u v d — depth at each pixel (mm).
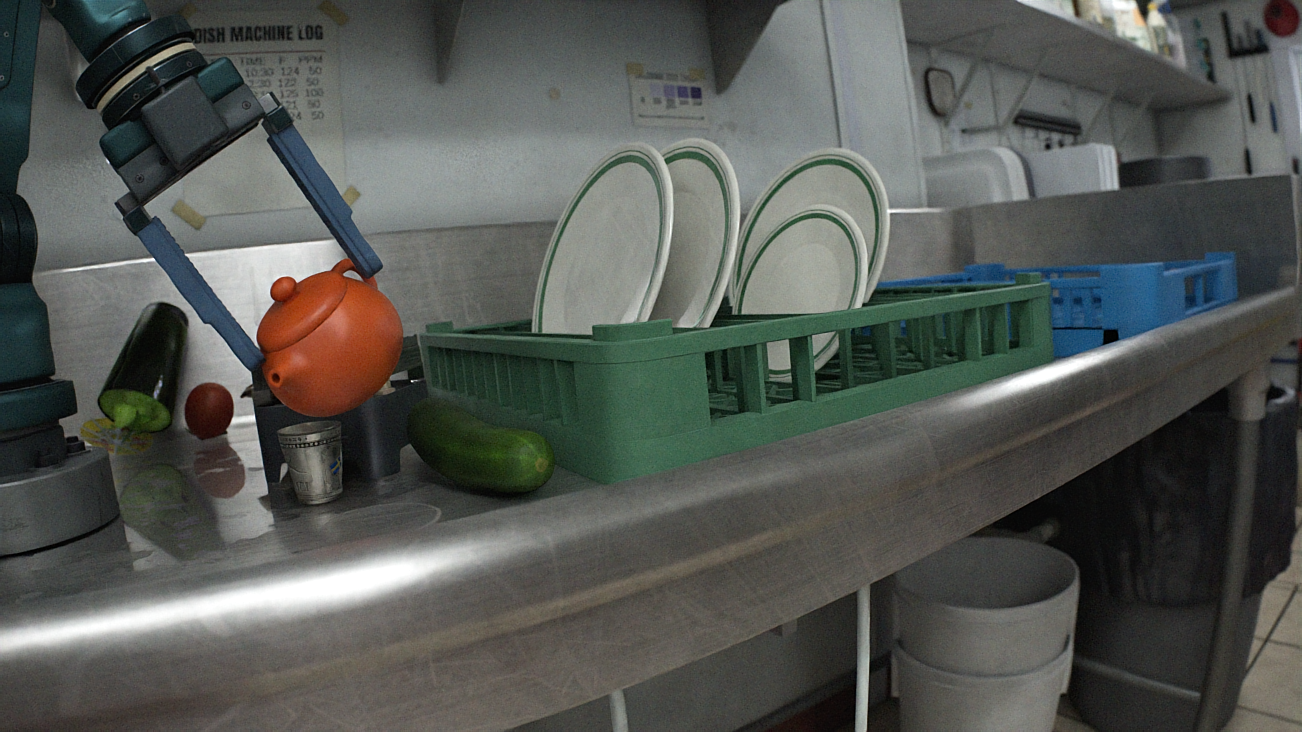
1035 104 2237
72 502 400
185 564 355
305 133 913
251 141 878
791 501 336
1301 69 2240
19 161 412
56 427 432
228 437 772
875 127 1445
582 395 472
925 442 385
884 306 532
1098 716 1234
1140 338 561
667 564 303
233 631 219
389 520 421
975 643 984
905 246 1423
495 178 1051
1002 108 2128
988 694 974
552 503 294
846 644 1458
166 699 207
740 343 467
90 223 782
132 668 201
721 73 1220
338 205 393
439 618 255
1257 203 966
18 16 387
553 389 538
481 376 676
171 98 309
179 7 816
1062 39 1831
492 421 640
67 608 200
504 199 1060
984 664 983
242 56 863
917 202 1515
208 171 853
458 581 258
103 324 757
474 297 991
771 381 651
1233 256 890
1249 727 1079
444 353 756
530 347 537
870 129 1437
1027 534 1745
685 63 1208
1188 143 2711
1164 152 2790
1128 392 531
